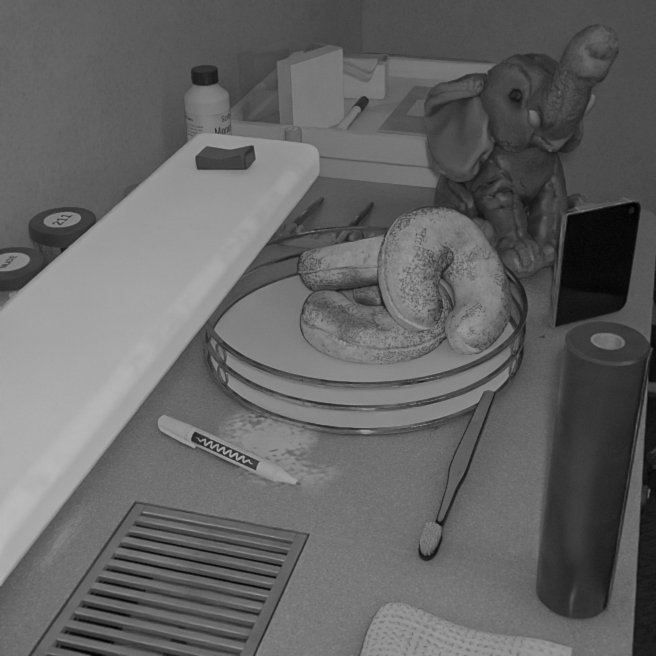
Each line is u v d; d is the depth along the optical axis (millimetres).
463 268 954
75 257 366
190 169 434
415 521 779
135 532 776
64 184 1094
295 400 867
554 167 1102
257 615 769
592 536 656
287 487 815
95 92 1132
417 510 790
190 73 1365
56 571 740
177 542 769
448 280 973
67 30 1061
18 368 305
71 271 357
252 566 743
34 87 1017
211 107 1248
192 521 784
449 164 1091
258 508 794
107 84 1155
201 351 988
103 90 1148
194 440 853
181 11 1314
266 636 685
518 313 987
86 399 292
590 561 667
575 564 670
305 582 727
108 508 797
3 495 257
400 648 641
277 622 696
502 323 956
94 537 769
